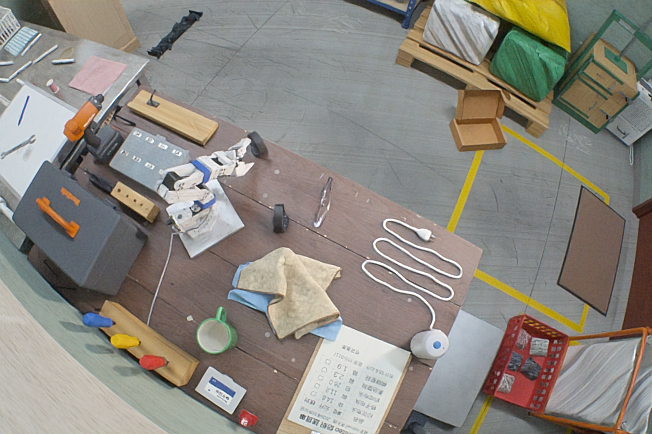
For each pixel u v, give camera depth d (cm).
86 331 74.1
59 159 94.1
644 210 183.1
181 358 77.3
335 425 80.9
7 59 111.6
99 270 75.1
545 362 159.2
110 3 162.0
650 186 178.0
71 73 108.3
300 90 198.6
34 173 89.7
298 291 88.1
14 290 59.1
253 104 194.1
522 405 140.7
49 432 28.9
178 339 85.0
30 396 32.3
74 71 108.6
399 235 96.7
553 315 169.1
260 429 79.9
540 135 202.4
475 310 168.1
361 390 83.9
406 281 92.7
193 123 101.1
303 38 211.5
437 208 182.4
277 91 197.6
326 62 206.1
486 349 152.9
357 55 209.4
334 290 91.5
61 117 96.2
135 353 76.5
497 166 192.6
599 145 206.0
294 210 96.9
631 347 110.0
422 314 90.9
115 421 44.2
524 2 149.2
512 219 183.6
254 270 87.8
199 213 87.5
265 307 87.2
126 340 68.5
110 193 95.1
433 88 205.5
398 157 189.4
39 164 90.7
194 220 88.6
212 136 102.1
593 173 198.2
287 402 82.5
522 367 157.9
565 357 152.2
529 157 196.5
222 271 91.0
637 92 157.4
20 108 97.0
